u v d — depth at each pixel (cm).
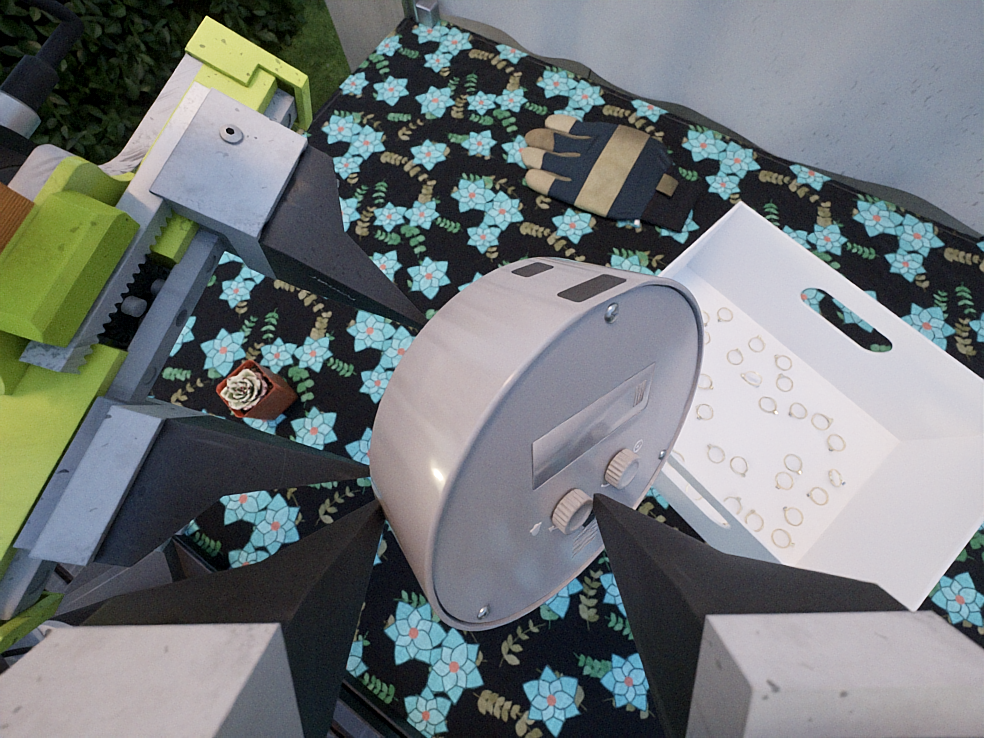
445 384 9.0
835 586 6.7
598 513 11.7
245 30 151.3
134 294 10.6
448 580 9.9
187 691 5.0
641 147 51.2
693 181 52.8
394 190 54.6
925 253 48.3
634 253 50.1
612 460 13.2
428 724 36.6
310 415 45.7
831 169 52.1
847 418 42.7
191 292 11.5
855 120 46.0
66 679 5.2
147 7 131.8
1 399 9.2
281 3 161.2
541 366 8.5
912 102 42.3
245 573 7.6
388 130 57.8
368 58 62.2
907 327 33.5
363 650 38.6
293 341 48.6
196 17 139.9
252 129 11.0
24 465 9.3
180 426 9.9
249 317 49.8
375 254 51.7
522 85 59.2
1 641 8.8
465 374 8.7
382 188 54.7
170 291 11.1
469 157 55.7
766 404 43.5
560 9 54.2
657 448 16.0
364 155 56.6
